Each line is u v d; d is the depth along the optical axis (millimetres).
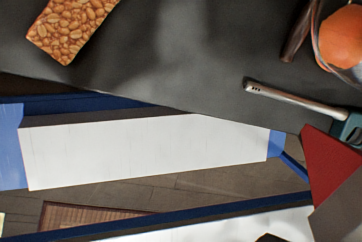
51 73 311
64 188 1360
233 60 353
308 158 81
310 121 411
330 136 82
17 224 1370
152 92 344
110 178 1111
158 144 1107
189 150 1147
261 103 383
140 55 326
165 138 1105
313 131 87
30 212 1364
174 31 325
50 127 993
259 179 1606
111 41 314
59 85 1197
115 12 305
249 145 1203
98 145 1054
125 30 313
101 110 1117
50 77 313
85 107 1099
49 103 1065
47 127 990
